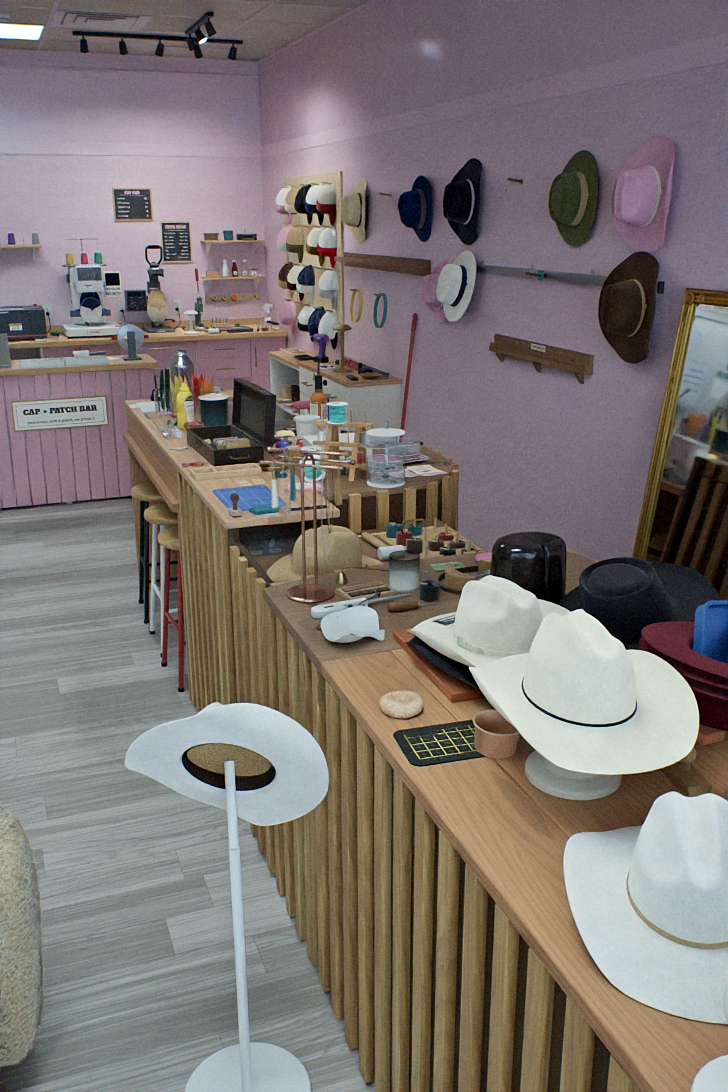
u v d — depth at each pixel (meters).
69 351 7.823
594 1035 1.259
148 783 3.410
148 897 2.840
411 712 1.912
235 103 8.287
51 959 2.604
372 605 2.475
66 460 6.620
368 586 2.559
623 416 4.020
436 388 5.681
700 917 1.274
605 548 4.251
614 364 4.035
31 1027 2.151
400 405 6.200
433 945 1.770
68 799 3.319
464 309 5.052
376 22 5.880
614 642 1.577
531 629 2.003
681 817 1.348
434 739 1.835
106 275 7.999
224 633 3.158
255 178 8.523
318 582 2.632
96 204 8.146
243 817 2.149
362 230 6.424
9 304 8.140
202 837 3.113
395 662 2.159
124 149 8.093
